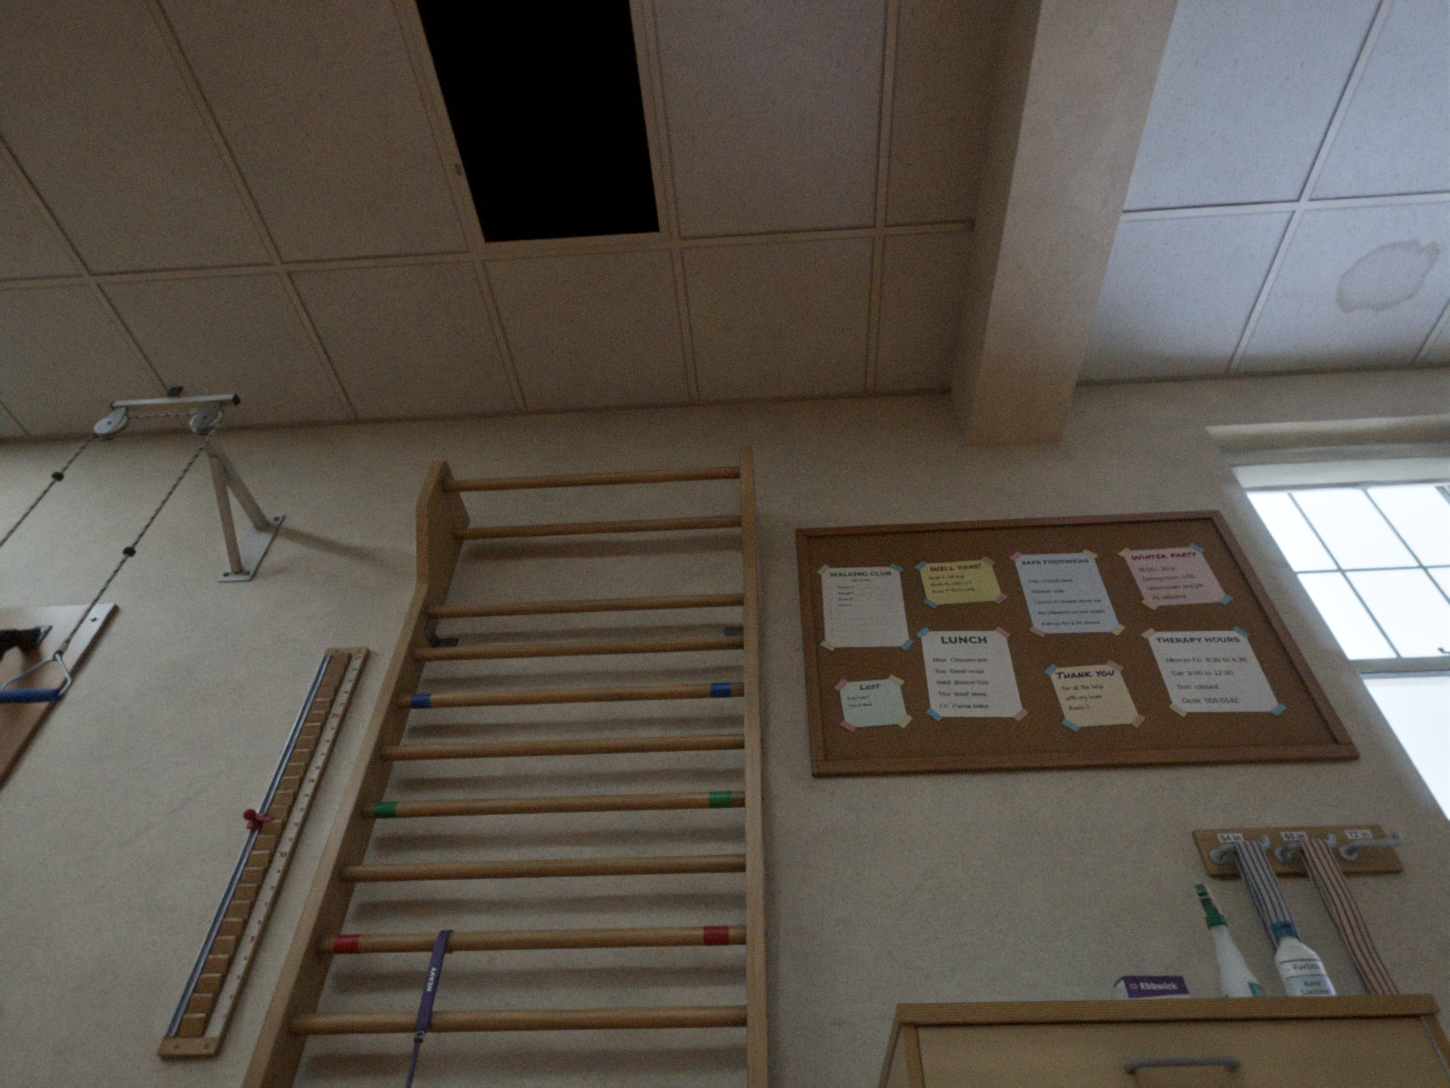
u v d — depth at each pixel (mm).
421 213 2485
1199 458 2624
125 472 2924
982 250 2430
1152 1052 1113
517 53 2179
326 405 2980
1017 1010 1145
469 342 2798
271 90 2246
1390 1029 1114
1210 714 1990
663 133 2319
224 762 2085
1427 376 2833
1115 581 2289
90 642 2365
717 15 2121
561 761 2026
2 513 2811
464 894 1816
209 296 2678
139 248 2563
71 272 2619
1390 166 2387
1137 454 2655
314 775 2021
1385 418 2704
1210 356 2836
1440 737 2126
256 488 2817
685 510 2609
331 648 2291
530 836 1899
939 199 2455
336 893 1742
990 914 1718
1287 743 1926
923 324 2749
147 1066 1622
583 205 2463
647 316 2728
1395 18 2125
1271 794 1856
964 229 2515
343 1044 1627
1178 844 1793
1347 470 2706
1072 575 2313
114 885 1881
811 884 1783
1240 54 2184
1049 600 2257
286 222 2505
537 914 1776
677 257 2578
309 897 1694
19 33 2150
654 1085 1547
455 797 1978
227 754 2100
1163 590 2256
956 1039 1138
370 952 1656
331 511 2712
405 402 2971
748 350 2819
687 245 2551
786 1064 1556
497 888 1821
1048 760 1925
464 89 2240
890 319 2736
